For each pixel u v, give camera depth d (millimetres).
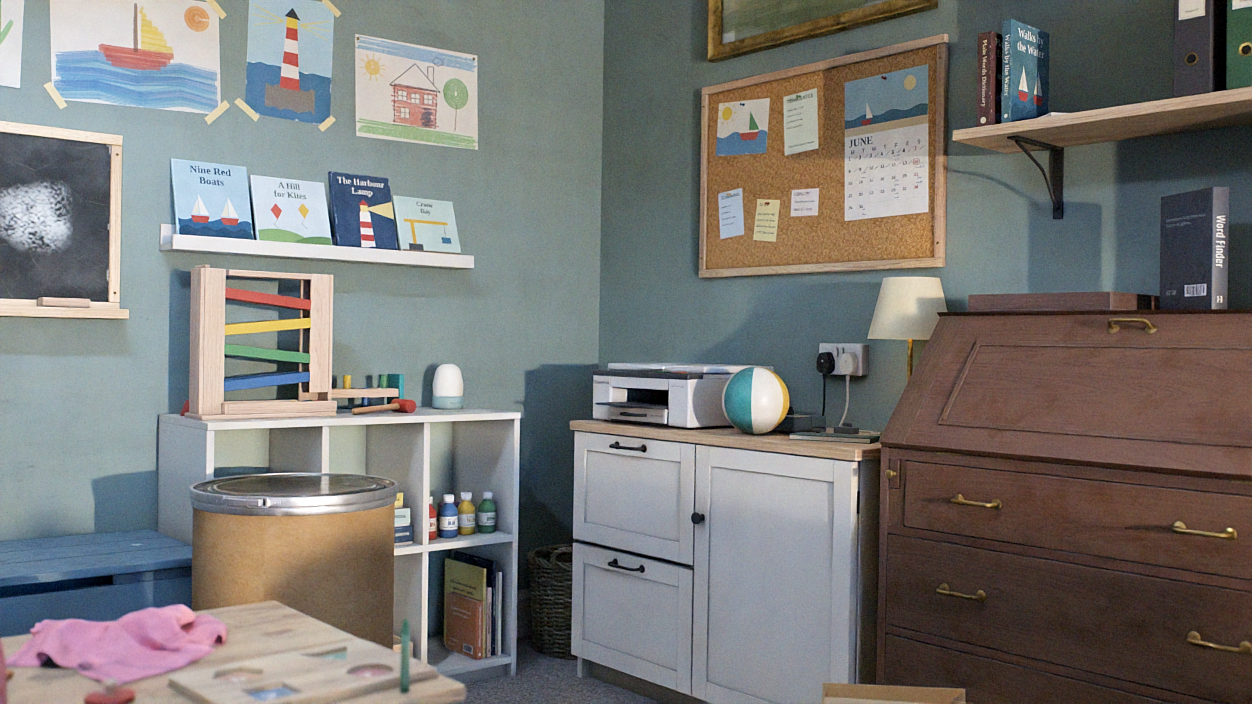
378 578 2310
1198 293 2214
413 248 3348
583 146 3850
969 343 2440
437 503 3460
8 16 2685
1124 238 2511
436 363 3482
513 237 3665
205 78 3000
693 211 3557
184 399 2977
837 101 3113
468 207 3551
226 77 3039
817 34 3151
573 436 3838
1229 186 2342
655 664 2962
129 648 1514
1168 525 1954
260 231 3045
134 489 2895
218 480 2447
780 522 2645
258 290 3107
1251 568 1850
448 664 3151
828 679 2532
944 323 2529
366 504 2267
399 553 3000
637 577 3025
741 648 2735
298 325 2922
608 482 3121
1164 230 2324
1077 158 2597
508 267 3654
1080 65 2592
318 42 3210
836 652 2509
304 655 1531
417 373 3439
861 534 2502
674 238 3622
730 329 3430
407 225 3361
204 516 2225
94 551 2551
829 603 2533
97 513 2836
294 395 3180
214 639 1608
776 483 2656
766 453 2673
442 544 3087
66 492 2788
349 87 3278
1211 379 2010
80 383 2806
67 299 2715
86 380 2816
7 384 2697
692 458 2862
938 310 2717
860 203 3050
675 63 3626
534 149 3716
